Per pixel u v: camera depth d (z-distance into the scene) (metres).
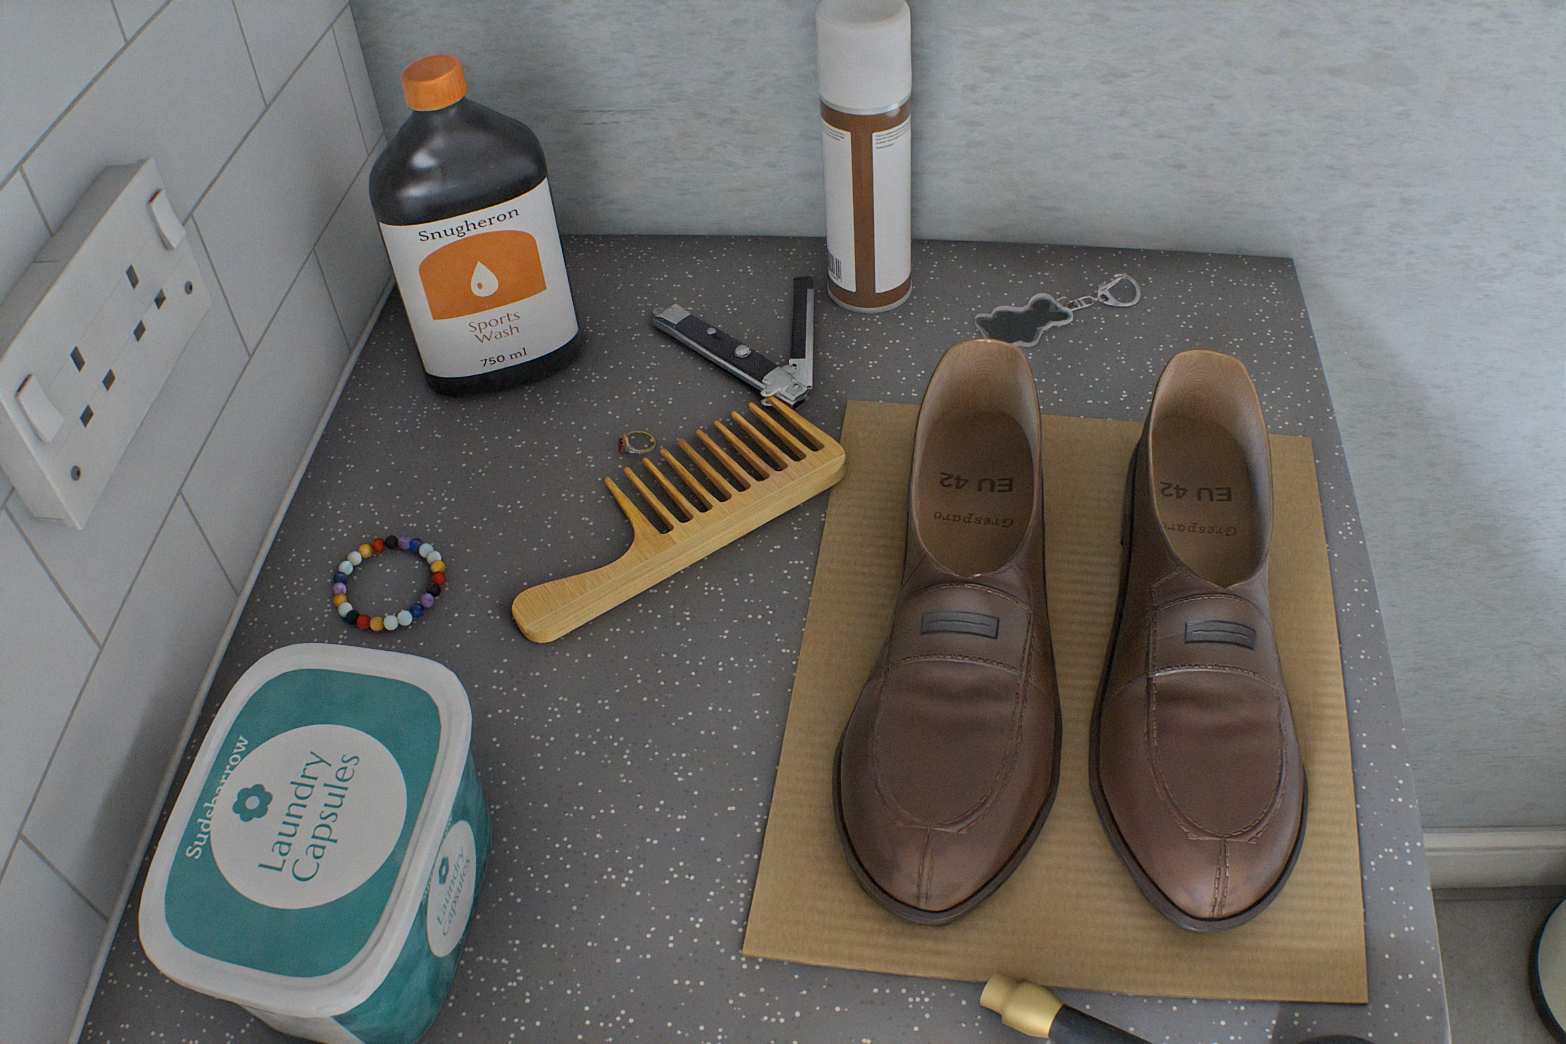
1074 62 0.752
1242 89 0.748
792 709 0.621
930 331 0.801
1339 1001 0.500
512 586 0.685
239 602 0.683
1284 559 0.662
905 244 0.790
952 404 0.700
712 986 0.532
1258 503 0.633
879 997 0.524
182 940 0.458
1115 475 0.708
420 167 0.668
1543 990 1.315
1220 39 0.725
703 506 0.715
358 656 0.546
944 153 0.814
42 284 0.478
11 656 0.488
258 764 0.512
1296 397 0.746
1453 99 0.726
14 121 0.466
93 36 0.512
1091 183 0.816
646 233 0.888
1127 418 0.741
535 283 0.738
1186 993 0.511
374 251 0.842
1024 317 0.804
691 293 0.840
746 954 0.539
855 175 0.740
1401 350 0.881
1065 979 0.520
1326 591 0.646
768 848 0.572
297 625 0.675
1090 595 0.655
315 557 0.707
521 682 0.644
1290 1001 0.504
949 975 0.526
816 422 0.753
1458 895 1.442
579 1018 0.524
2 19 0.448
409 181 0.670
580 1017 0.525
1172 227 0.833
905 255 0.796
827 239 0.797
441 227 0.689
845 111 0.711
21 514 0.494
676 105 0.808
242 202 0.664
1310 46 0.718
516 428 0.766
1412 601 1.085
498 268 0.720
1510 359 0.871
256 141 0.672
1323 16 0.702
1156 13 0.719
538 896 0.564
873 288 0.801
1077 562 0.670
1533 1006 1.331
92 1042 0.516
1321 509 0.687
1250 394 0.642
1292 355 0.771
